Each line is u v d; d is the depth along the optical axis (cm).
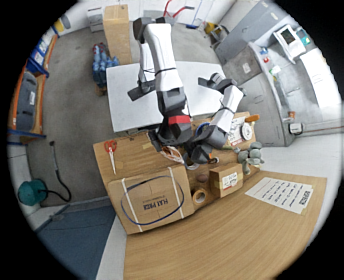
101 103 131.6
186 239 43.0
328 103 59.2
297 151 89.0
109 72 53.5
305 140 104.6
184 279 21.7
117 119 53.9
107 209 92.7
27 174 76.8
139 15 143.6
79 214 81.3
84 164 118.8
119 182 49.5
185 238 43.8
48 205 89.1
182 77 67.7
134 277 23.1
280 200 43.0
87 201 113.7
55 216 65.3
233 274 18.8
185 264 28.6
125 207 48.9
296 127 109.7
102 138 129.7
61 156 107.7
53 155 100.9
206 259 28.9
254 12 85.7
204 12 159.3
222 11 153.3
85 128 122.7
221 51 191.2
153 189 54.3
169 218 55.3
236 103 36.1
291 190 44.6
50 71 100.5
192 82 69.7
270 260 17.3
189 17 173.3
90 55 126.1
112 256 34.3
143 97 59.0
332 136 65.0
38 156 92.4
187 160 67.3
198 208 67.1
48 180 95.6
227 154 77.4
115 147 54.8
